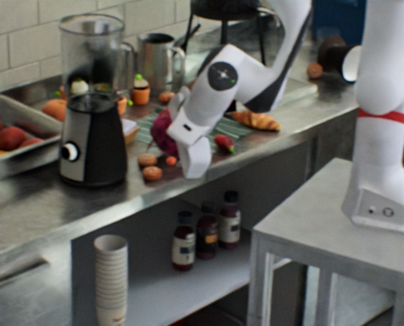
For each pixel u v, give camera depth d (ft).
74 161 7.927
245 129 9.100
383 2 7.563
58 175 8.204
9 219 7.545
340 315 10.782
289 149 9.706
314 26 11.360
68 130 7.905
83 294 9.259
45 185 8.043
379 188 8.109
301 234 8.042
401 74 7.659
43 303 7.678
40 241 7.362
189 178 8.288
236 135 8.913
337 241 7.961
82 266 9.681
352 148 9.948
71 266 9.676
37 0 9.298
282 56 7.634
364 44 7.767
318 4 11.235
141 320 8.922
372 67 7.647
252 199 10.231
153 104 9.560
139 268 9.679
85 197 7.885
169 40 9.792
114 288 8.442
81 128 7.840
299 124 9.245
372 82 7.594
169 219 10.539
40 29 9.419
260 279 8.243
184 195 10.908
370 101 7.624
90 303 9.133
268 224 8.170
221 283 9.488
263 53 10.243
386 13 7.583
